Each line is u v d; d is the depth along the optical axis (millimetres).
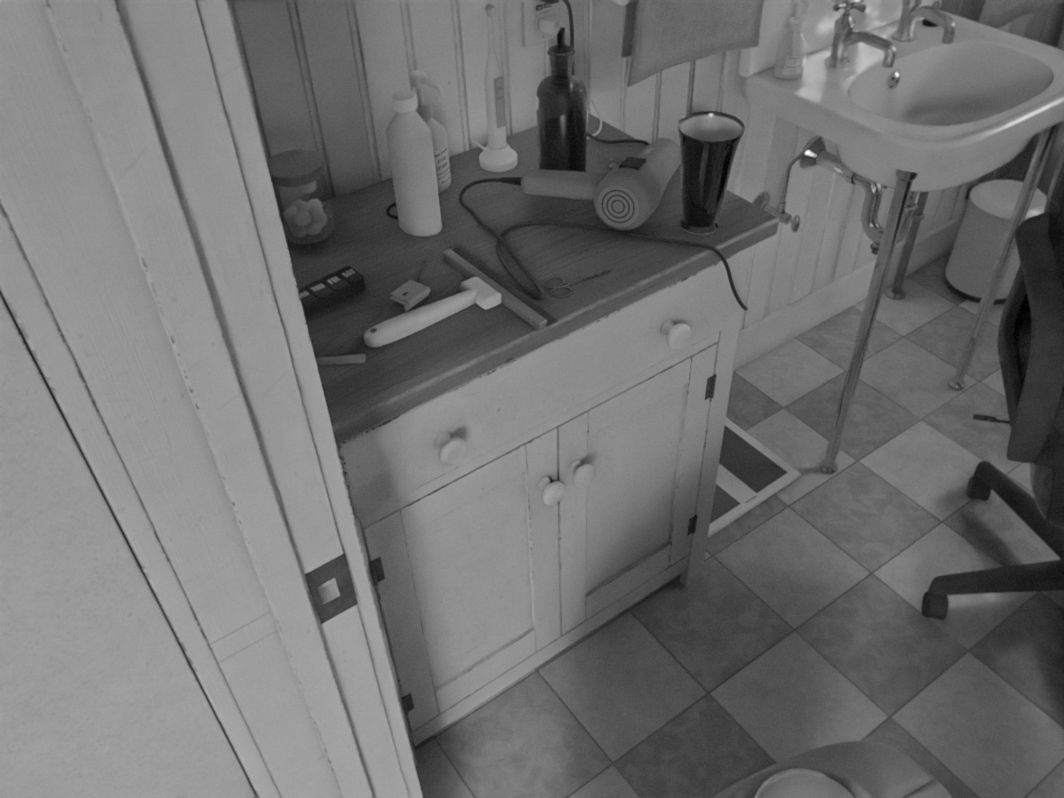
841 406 1992
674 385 1459
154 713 1073
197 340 556
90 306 517
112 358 542
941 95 1928
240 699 782
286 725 841
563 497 1378
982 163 1692
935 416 2247
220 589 697
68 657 950
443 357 1120
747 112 1886
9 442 784
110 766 1078
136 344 546
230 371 582
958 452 2156
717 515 2000
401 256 1285
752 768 1616
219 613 711
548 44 1509
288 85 1284
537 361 1215
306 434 663
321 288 1235
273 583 712
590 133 1538
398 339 1138
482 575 1443
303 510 704
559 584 1595
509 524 1411
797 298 2401
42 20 428
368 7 1291
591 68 1584
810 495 2074
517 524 1423
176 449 604
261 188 544
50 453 812
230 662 749
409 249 1298
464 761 1643
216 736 1163
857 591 1881
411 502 1235
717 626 1831
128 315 533
